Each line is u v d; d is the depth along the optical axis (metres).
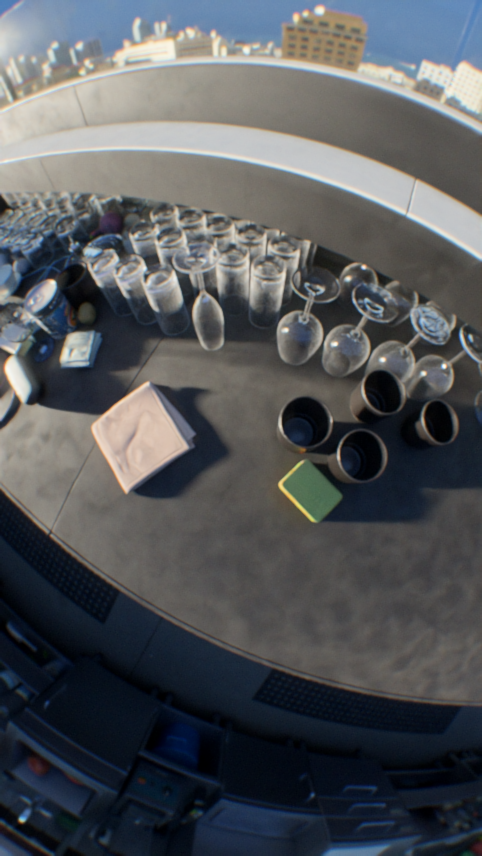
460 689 0.346
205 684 1.052
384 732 0.929
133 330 0.559
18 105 0.283
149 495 0.466
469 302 0.292
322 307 0.587
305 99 0.237
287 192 0.288
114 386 0.522
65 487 0.462
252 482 0.479
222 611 0.414
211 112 0.297
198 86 0.251
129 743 0.564
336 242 0.329
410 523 0.462
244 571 0.436
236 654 1.113
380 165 0.277
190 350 0.547
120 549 0.437
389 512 0.468
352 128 0.255
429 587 0.425
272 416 0.513
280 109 0.264
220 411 0.513
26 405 0.505
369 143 0.266
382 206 0.249
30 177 0.375
